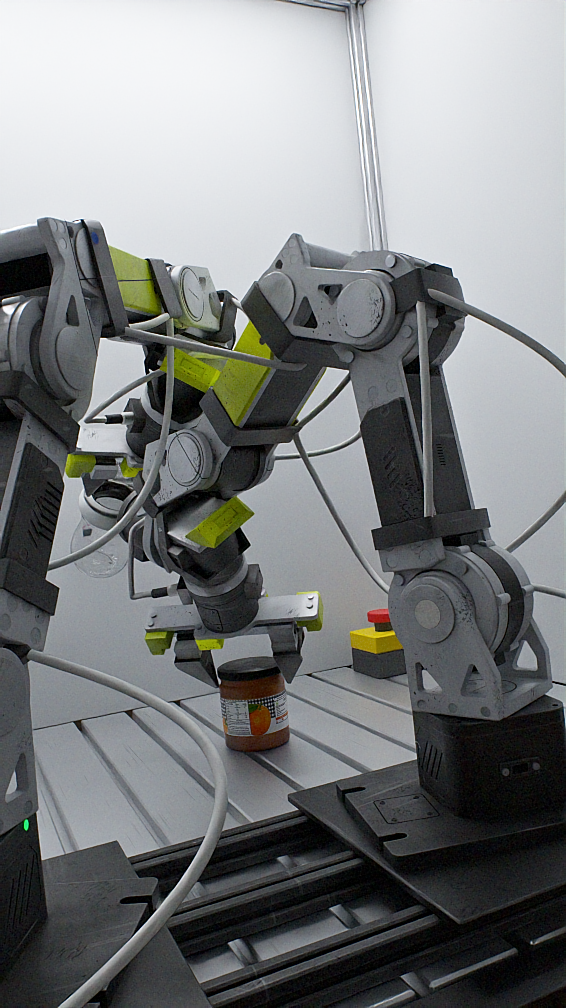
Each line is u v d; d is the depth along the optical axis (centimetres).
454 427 53.2
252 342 57.1
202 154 101.8
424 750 50.8
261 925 42.6
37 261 51.4
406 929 37.9
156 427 69.3
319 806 52.7
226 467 61.7
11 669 37.6
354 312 50.0
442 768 47.9
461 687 47.0
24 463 41.7
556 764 47.0
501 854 43.2
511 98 85.4
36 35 93.7
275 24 106.8
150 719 90.0
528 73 82.7
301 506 105.7
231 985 35.1
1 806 36.2
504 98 86.4
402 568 49.4
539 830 44.1
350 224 110.5
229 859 50.1
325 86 109.7
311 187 108.2
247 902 42.3
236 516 61.3
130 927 37.8
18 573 39.1
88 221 48.3
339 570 107.7
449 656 47.4
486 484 95.9
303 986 35.3
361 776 55.0
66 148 94.7
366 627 109.1
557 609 86.7
